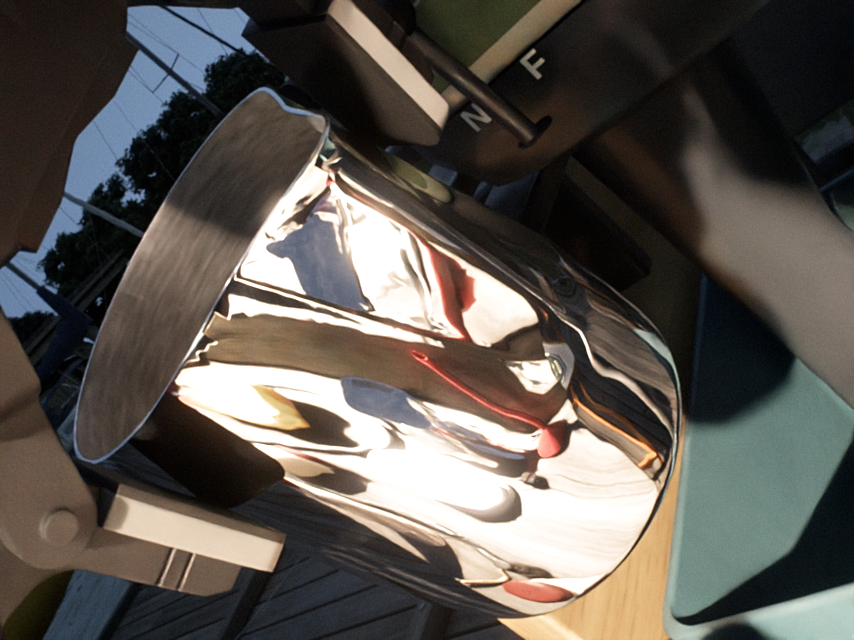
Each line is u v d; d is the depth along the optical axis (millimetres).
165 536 122
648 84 441
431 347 148
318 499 151
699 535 644
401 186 143
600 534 173
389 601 2488
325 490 150
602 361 170
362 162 137
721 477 703
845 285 576
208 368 134
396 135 165
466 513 159
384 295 142
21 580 109
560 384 161
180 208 202
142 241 201
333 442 145
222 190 203
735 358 818
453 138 492
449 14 426
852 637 499
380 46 144
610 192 840
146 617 4526
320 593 2924
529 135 441
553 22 421
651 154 538
